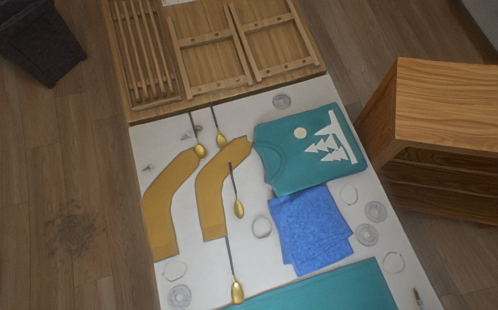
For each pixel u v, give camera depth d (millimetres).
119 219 1783
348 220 1022
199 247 992
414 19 2277
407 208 1639
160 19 1311
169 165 1083
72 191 1840
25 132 1969
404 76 1026
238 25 1277
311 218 993
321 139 1087
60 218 1787
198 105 1177
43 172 1881
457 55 2168
